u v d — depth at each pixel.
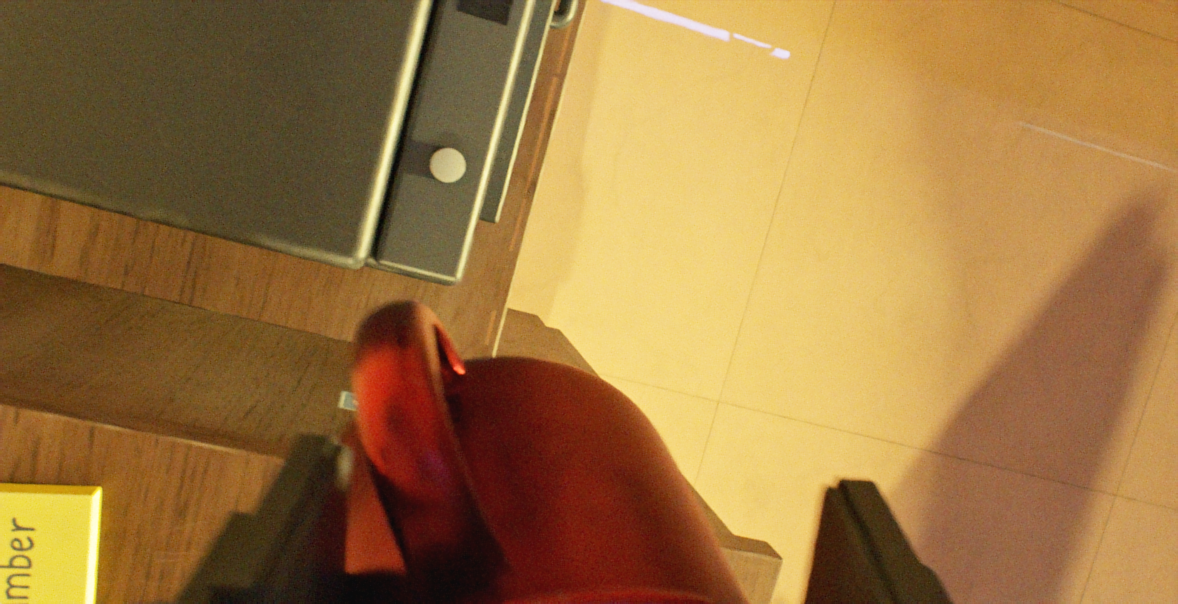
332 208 0.420
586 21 1.190
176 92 0.403
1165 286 1.387
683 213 1.247
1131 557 1.443
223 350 0.645
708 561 0.157
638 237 1.241
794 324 1.296
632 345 1.260
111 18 0.395
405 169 0.436
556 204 1.216
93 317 0.640
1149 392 1.408
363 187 0.421
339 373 0.667
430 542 0.133
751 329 1.286
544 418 0.175
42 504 0.417
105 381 0.518
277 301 0.570
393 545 0.152
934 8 1.267
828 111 1.262
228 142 0.409
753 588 0.496
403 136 0.447
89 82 0.396
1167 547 1.451
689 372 1.280
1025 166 1.322
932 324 1.332
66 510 0.419
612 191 1.226
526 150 0.583
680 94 1.224
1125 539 1.437
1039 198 1.333
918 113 1.284
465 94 0.436
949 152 1.300
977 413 1.364
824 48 1.248
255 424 0.514
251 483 0.443
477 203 0.445
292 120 0.412
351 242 0.424
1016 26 1.291
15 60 0.391
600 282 1.241
